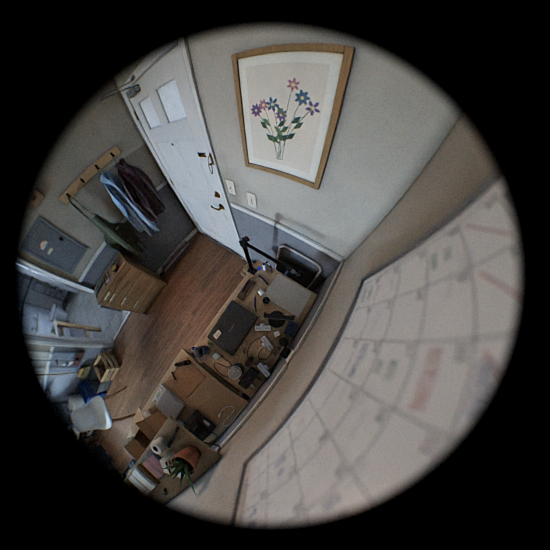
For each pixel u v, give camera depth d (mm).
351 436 91
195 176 917
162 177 1161
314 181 497
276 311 944
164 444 279
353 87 149
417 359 92
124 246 1076
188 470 197
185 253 2022
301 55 112
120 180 761
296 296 991
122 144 578
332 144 335
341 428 113
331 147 346
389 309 191
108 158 546
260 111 325
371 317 232
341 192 474
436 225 131
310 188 545
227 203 993
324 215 627
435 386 55
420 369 81
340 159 366
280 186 627
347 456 71
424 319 110
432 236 143
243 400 692
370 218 481
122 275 1086
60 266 514
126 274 1131
